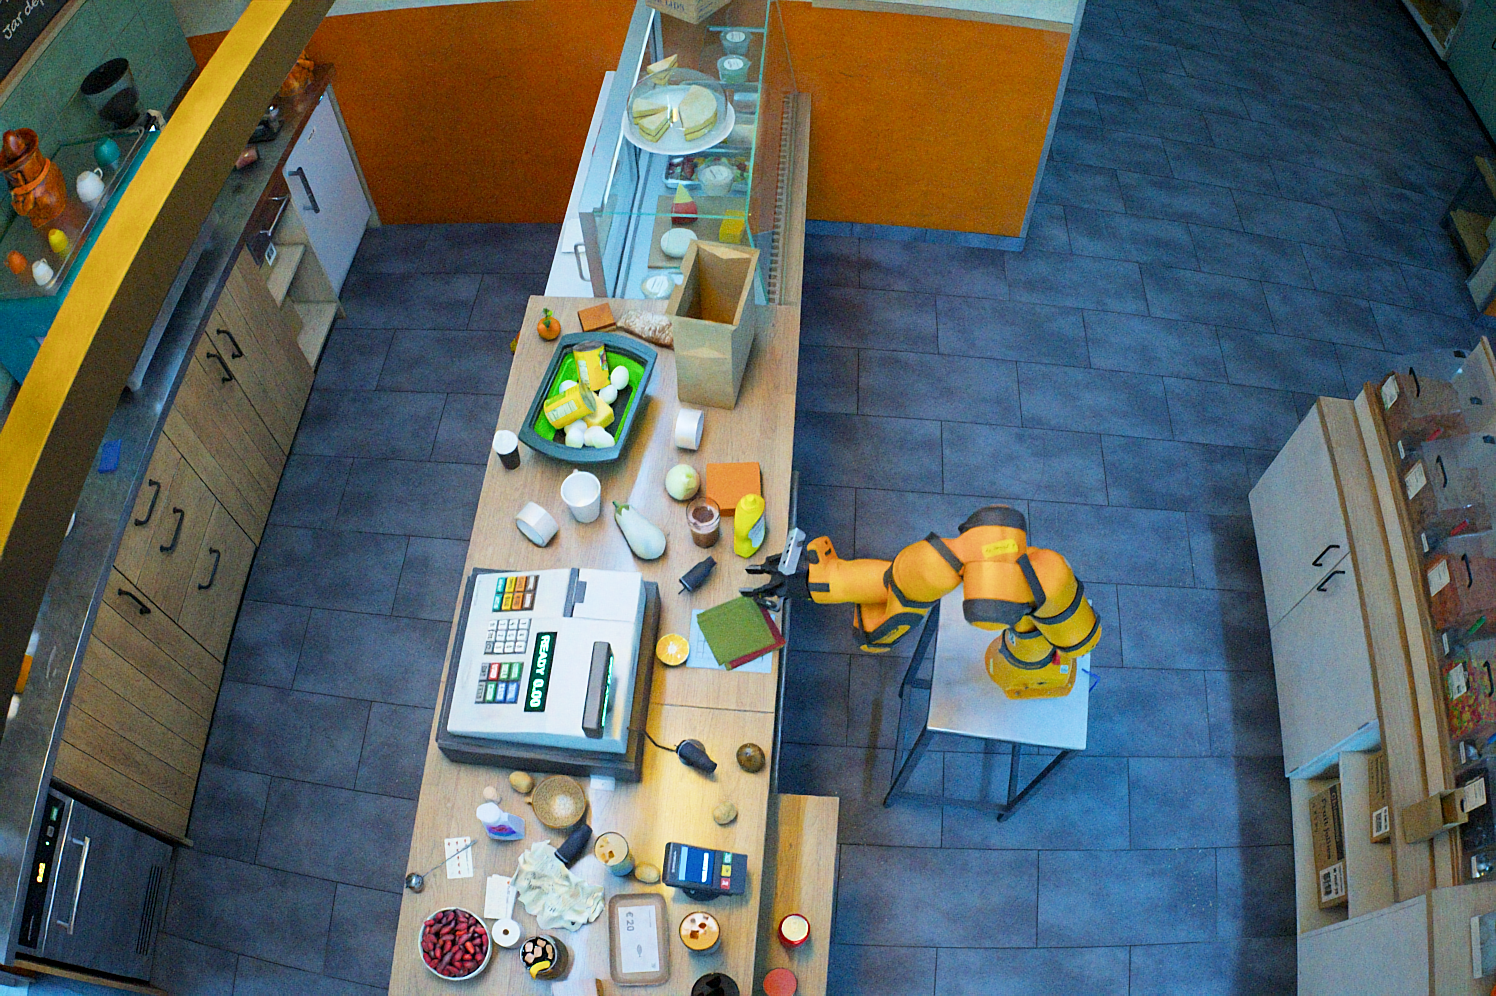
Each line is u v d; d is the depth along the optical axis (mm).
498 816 1856
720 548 2297
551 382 2418
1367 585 2421
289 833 2885
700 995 1687
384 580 3309
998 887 2762
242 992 2629
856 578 1975
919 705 3050
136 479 2483
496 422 3605
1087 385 3616
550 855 1962
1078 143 4297
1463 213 3971
